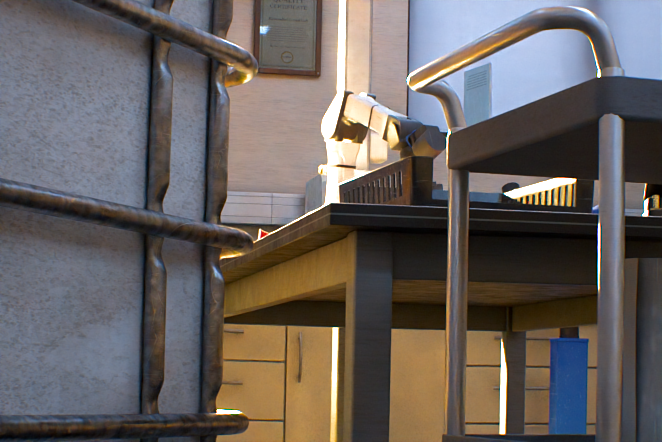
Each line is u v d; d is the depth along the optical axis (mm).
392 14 6291
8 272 1544
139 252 1783
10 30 1550
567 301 3702
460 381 1959
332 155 3984
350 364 2121
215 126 1930
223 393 5403
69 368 1643
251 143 6143
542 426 5600
